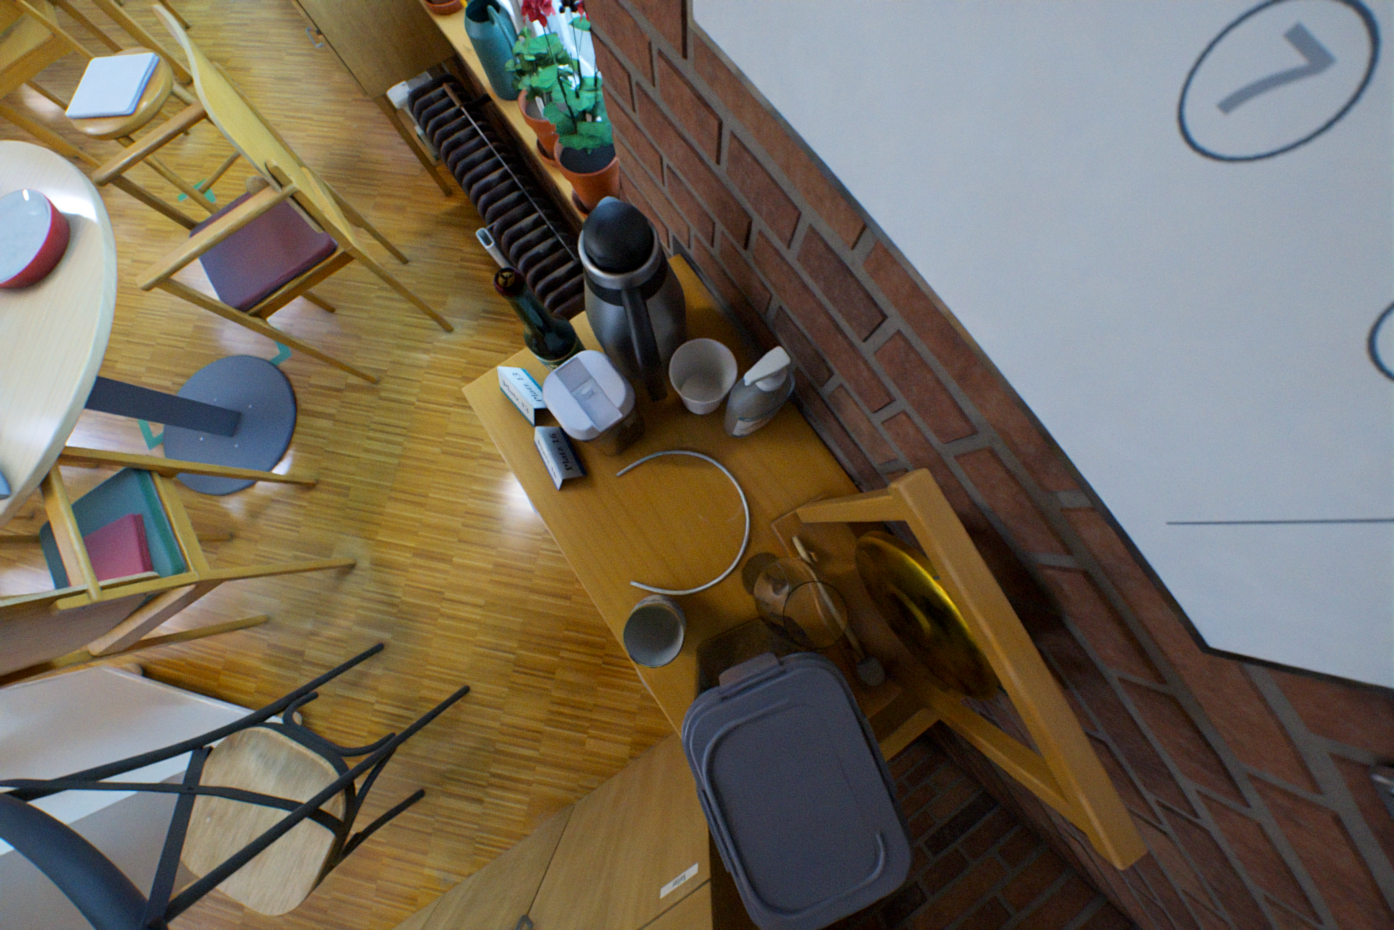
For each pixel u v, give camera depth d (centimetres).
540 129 76.8
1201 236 13.0
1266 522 15.9
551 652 133.3
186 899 53.5
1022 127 15.7
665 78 37.0
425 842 124.3
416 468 142.2
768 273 42.6
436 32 114.1
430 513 139.9
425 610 135.0
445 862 123.4
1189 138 11.9
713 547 54.1
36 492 140.2
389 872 122.8
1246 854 28.5
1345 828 20.3
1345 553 13.9
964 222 20.3
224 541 136.1
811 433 56.4
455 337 149.6
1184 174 12.5
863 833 29.4
